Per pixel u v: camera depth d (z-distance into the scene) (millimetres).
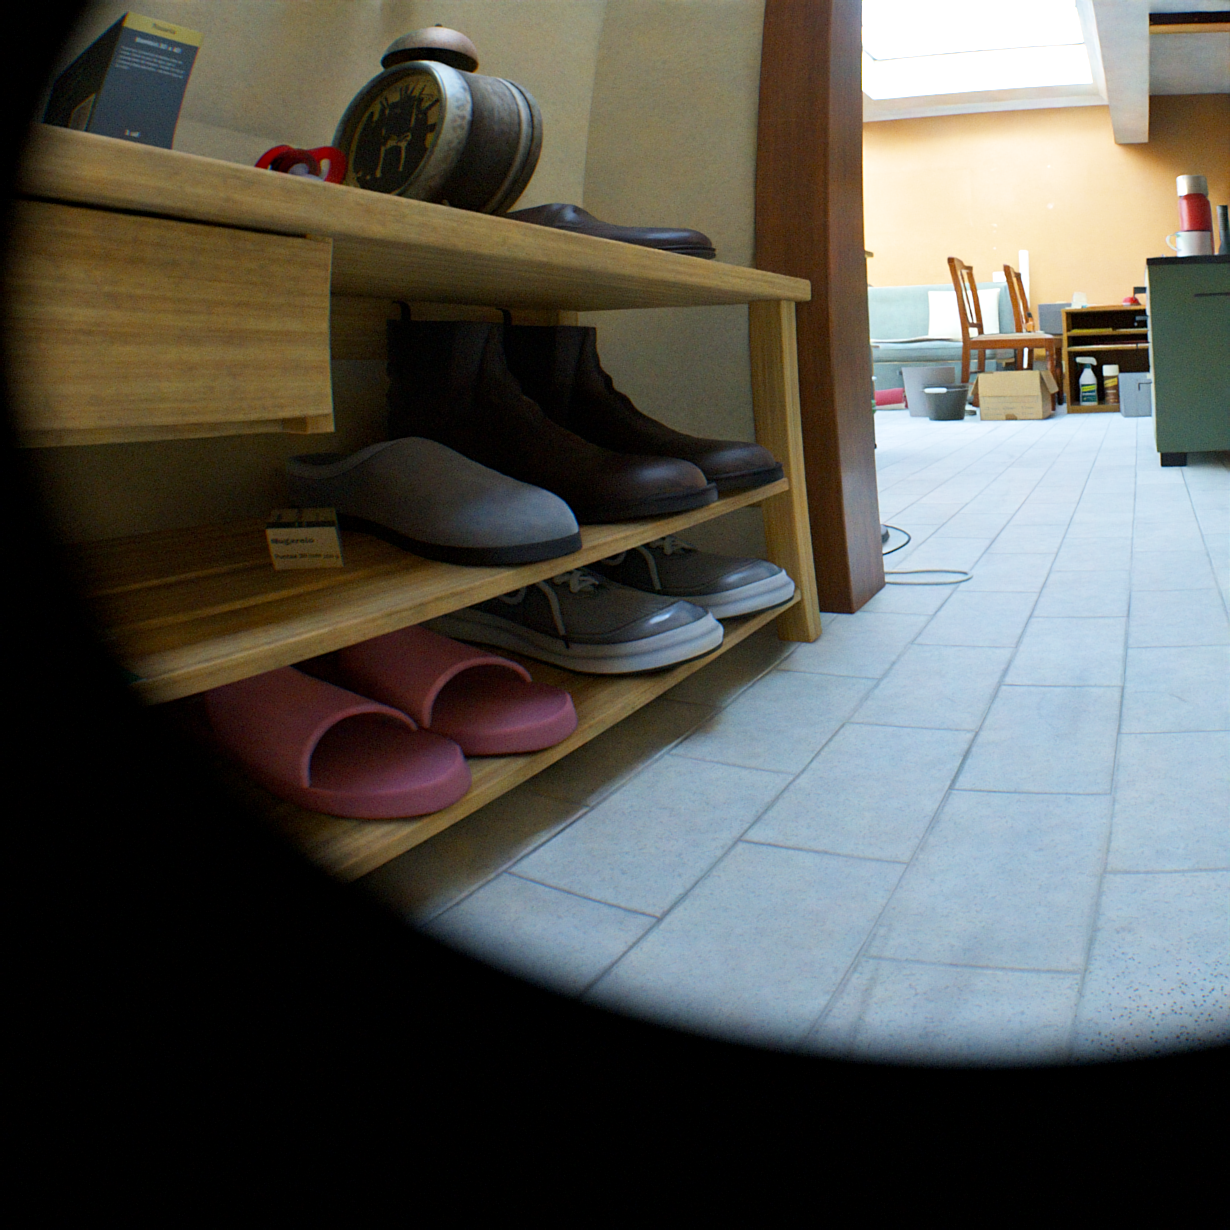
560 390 691
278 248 255
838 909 292
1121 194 5389
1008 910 294
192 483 402
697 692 606
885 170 5659
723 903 288
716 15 942
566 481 533
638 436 676
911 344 4624
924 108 5591
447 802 263
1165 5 3222
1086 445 2472
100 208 174
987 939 265
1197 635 742
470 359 570
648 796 407
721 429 903
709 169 926
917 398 3808
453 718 350
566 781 412
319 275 278
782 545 763
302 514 365
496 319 738
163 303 197
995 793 437
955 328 5100
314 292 275
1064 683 638
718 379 907
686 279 581
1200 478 1737
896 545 1210
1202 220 2080
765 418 773
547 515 410
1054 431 2947
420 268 412
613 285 574
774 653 720
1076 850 357
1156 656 691
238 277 234
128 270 181
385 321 591
